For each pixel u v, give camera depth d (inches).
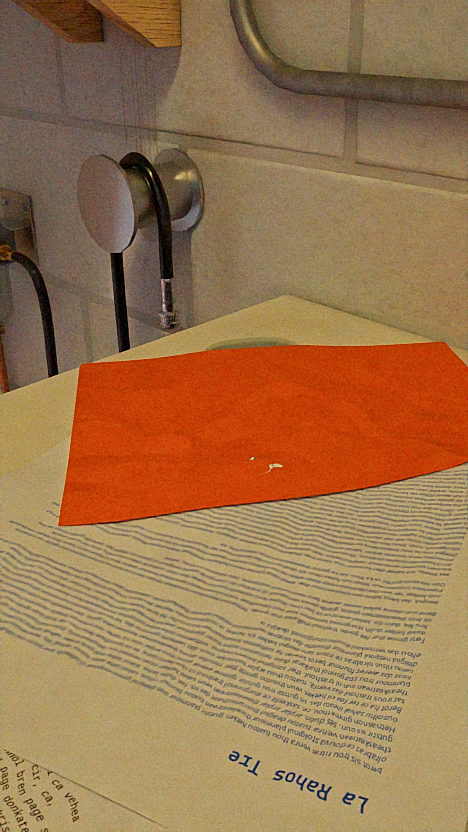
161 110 30.42
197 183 29.95
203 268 31.73
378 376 22.18
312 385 21.41
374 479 16.49
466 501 15.13
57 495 16.87
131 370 22.79
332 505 15.90
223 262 30.74
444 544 14.11
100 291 37.84
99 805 10.25
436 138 22.49
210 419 19.82
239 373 22.12
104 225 29.47
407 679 11.58
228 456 17.92
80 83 33.50
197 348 24.22
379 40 22.76
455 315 23.98
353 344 24.36
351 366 22.74
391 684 11.59
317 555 14.54
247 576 14.19
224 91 27.75
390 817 9.88
